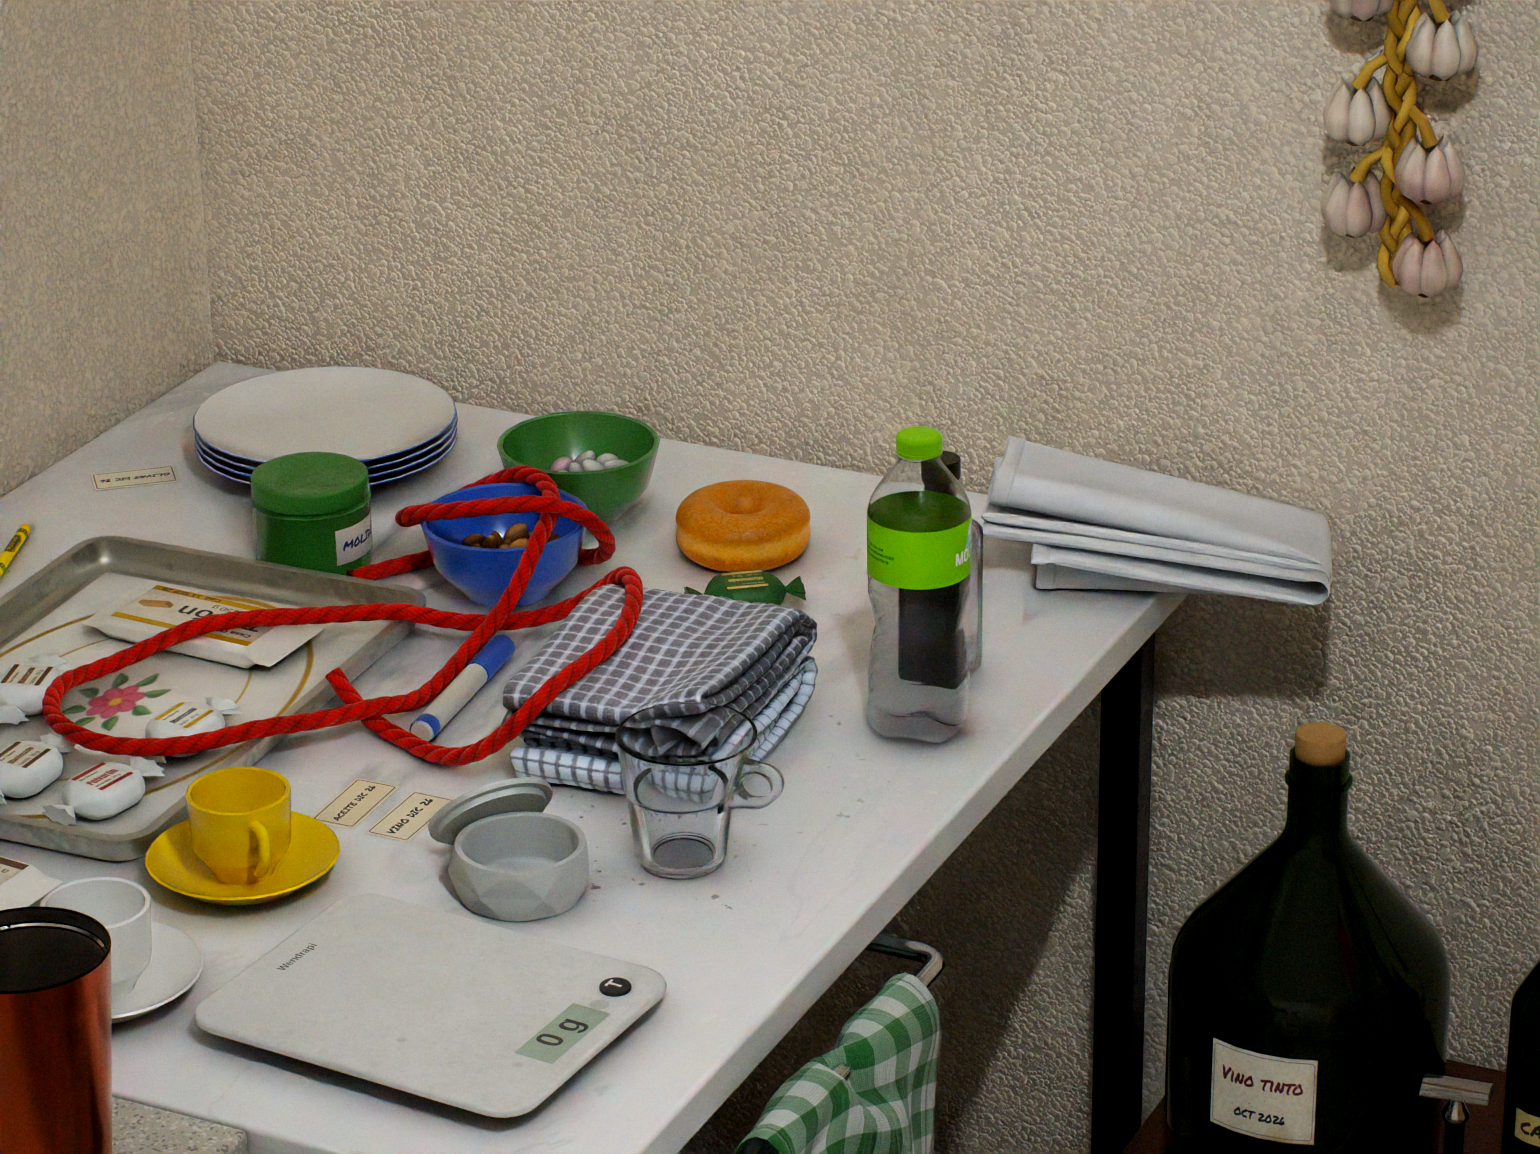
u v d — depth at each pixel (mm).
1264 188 2871
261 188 3235
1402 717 2985
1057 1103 3248
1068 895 3168
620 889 2509
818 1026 3320
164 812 2558
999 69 2922
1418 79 2791
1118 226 2930
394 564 2911
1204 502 2910
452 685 2724
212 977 2421
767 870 2527
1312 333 2898
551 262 3146
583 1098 2297
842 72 2977
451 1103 2267
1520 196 2792
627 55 3048
